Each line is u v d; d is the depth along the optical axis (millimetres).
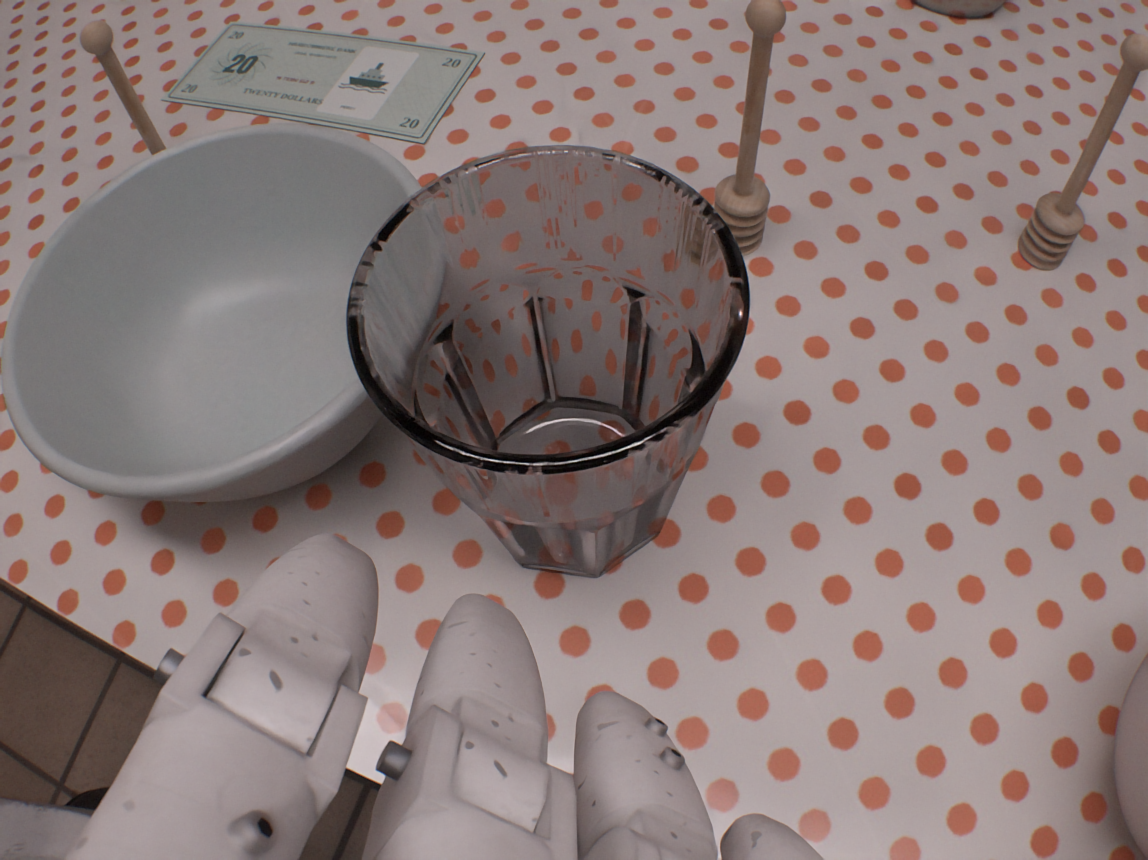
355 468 294
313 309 316
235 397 300
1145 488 270
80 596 276
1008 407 289
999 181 339
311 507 288
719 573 268
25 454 305
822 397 295
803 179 343
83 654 1101
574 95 375
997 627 253
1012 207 332
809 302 314
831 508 276
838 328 308
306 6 427
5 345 246
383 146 367
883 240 326
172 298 310
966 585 260
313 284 318
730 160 350
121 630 270
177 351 308
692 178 347
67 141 393
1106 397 288
